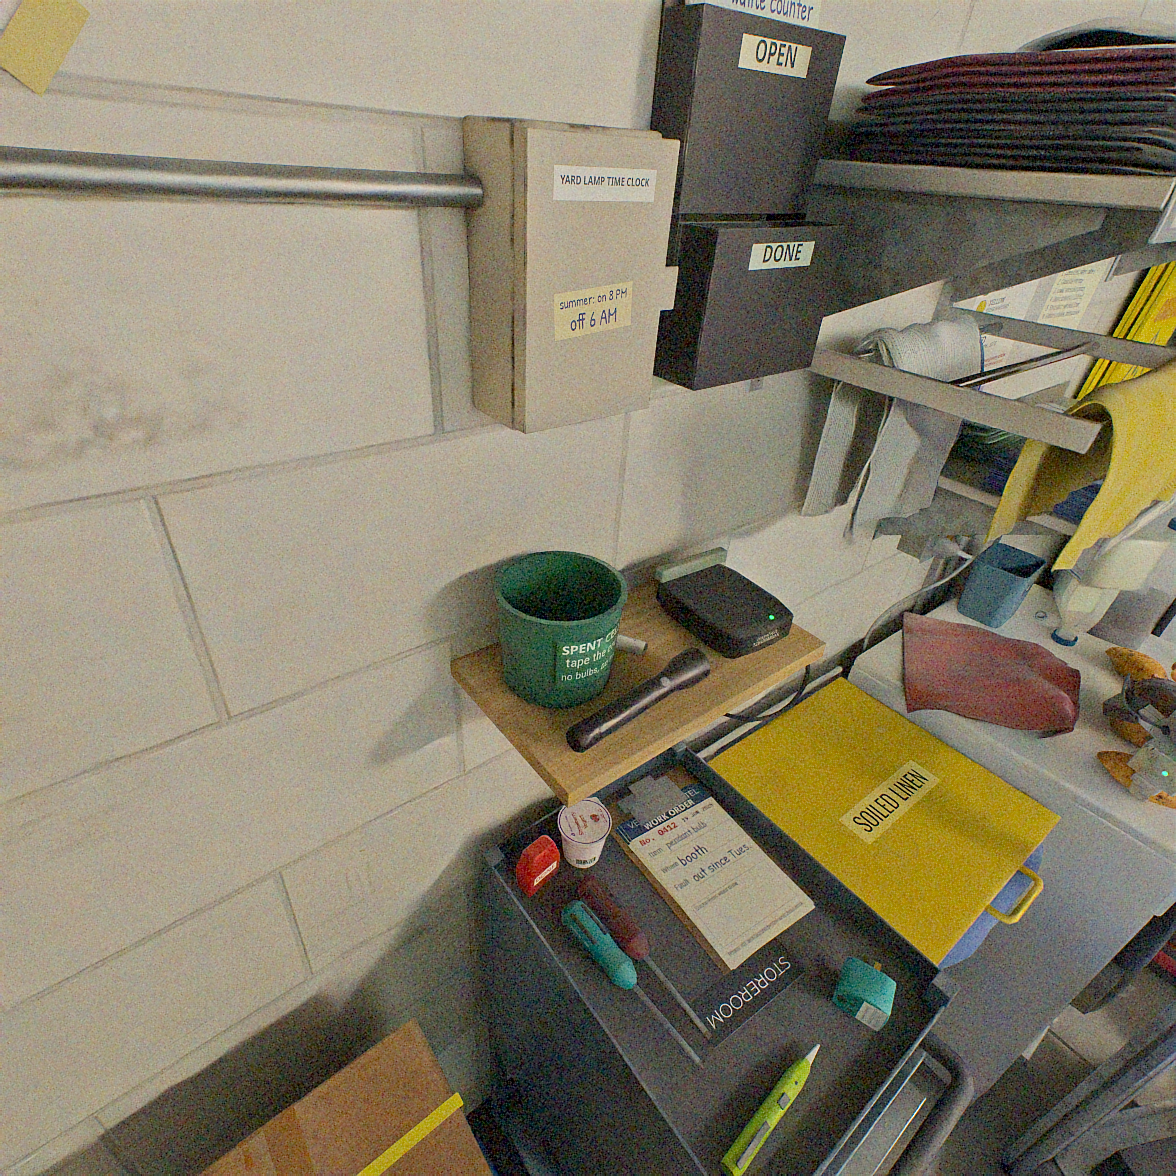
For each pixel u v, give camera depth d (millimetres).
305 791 622
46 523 397
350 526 519
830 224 590
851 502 1039
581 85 469
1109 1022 1569
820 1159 615
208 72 349
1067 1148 1210
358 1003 849
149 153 349
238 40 350
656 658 679
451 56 412
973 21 687
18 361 356
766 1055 679
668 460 718
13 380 358
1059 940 1117
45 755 461
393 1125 639
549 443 603
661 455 707
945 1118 650
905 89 563
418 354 487
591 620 551
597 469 657
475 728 732
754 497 859
